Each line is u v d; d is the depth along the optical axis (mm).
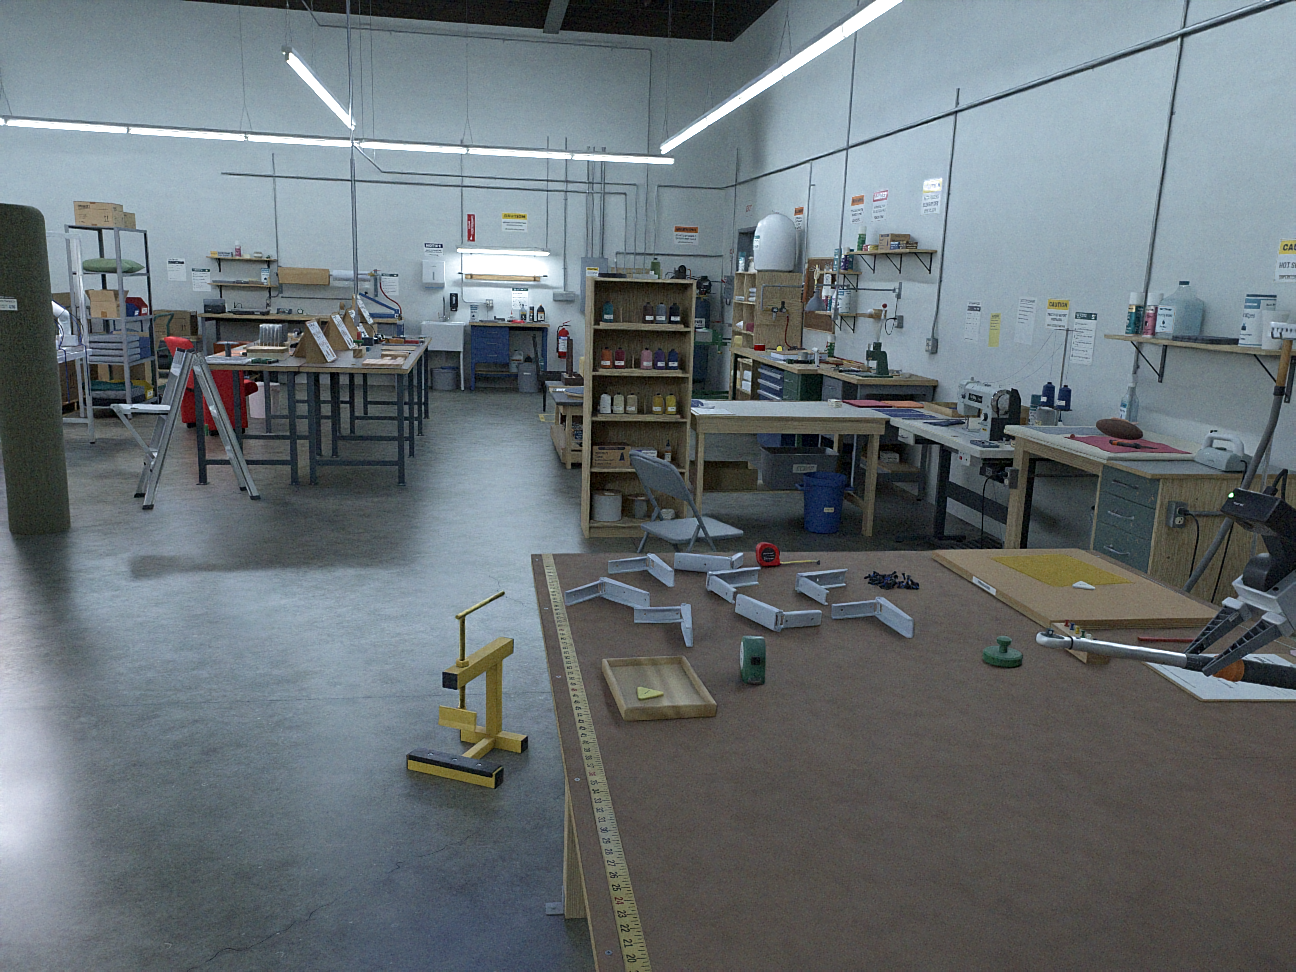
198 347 13953
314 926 2614
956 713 1739
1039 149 6365
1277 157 4496
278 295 13964
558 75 13917
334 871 2849
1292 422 4398
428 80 13699
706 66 14167
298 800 3215
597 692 1773
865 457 8377
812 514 6772
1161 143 5242
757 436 10006
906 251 7763
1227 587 4361
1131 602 2318
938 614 2254
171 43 13194
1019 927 1171
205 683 4076
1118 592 2391
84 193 13392
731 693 1788
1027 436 5126
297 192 13743
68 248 10150
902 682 1864
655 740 1598
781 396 9199
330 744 3591
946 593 2409
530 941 2579
